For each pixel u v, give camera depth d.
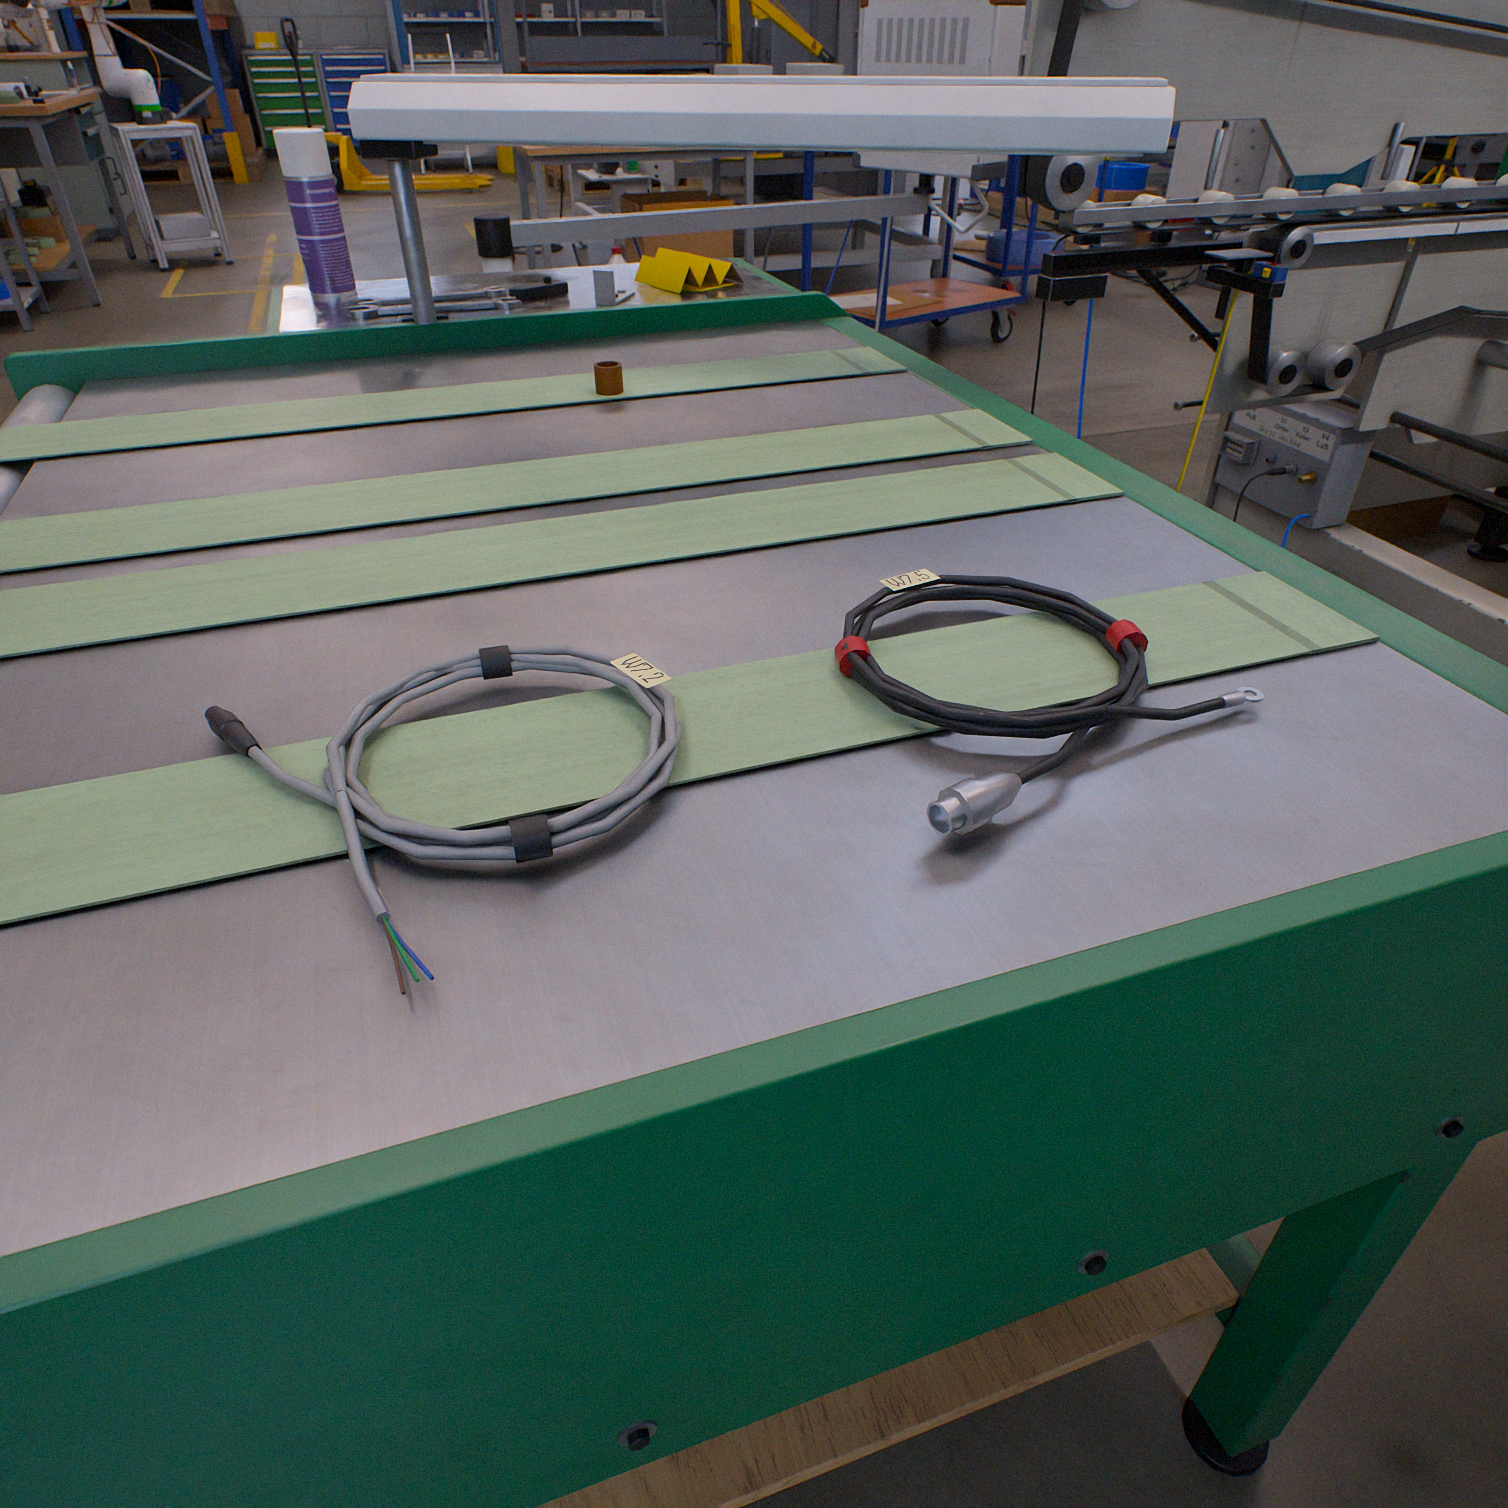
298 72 8.353
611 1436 0.478
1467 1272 1.152
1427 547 2.756
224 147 9.383
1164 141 1.009
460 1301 0.378
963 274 5.825
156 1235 0.322
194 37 10.865
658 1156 0.369
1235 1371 0.935
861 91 1.052
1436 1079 0.573
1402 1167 0.632
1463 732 0.611
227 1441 0.378
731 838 0.532
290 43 8.237
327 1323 0.359
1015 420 1.098
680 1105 0.360
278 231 7.126
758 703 0.631
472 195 8.647
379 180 8.961
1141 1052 0.445
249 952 0.467
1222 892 0.498
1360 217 1.551
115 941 0.473
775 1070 0.372
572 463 0.981
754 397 1.169
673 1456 0.804
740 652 0.691
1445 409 1.901
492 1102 0.402
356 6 11.164
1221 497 2.256
